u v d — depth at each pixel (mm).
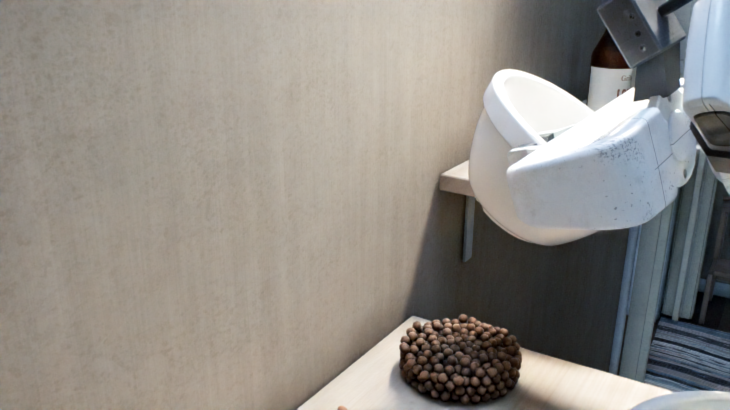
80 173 353
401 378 603
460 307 837
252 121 458
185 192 418
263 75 459
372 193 609
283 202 503
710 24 332
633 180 360
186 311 437
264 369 520
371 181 603
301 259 535
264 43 454
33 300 342
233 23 426
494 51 783
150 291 408
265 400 528
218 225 448
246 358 499
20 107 318
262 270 496
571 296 1321
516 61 848
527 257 1032
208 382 468
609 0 396
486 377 557
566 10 981
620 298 1788
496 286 936
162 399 433
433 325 631
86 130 351
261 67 456
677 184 415
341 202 569
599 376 605
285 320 531
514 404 566
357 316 626
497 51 791
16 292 333
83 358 375
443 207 741
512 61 836
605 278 1577
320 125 524
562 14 969
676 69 409
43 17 319
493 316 948
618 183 359
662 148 382
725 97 319
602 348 1714
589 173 363
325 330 583
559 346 1314
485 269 887
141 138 382
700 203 2302
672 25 404
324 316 578
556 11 944
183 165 413
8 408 340
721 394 421
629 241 1735
